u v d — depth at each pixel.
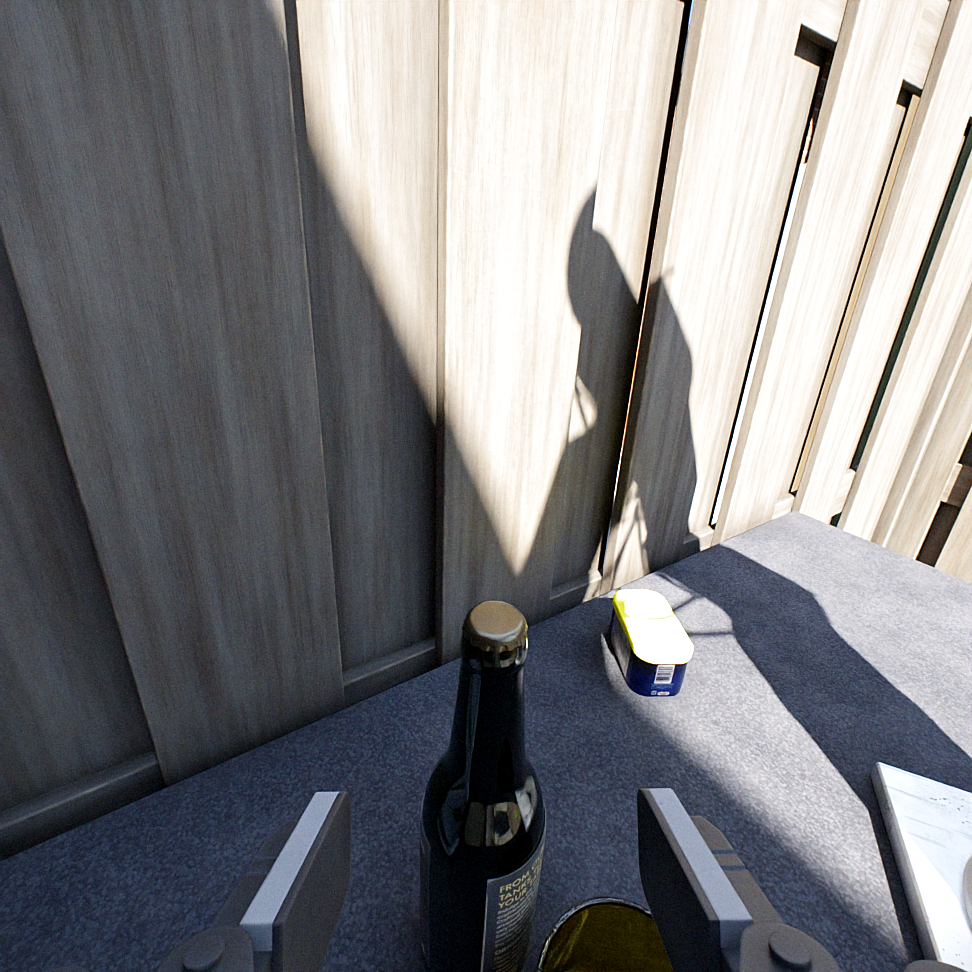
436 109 0.351
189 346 0.292
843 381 0.796
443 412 0.407
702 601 0.591
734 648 0.521
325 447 0.393
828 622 0.566
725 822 0.359
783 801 0.374
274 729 0.420
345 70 0.314
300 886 0.084
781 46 0.469
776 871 0.331
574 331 0.450
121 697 0.373
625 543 0.614
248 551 0.354
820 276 0.648
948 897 0.307
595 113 0.385
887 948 0.296
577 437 0.548
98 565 0.334
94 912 0.296
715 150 0.468
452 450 0.422
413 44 0.330
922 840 0.337
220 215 0.278
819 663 0.506
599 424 0.560
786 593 0.612
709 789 0.380
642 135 0.456
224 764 0.382
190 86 0.253
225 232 0.282
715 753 0.409
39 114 0.228
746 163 0.498
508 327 0.410
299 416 0.341
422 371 0.416
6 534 0.301
